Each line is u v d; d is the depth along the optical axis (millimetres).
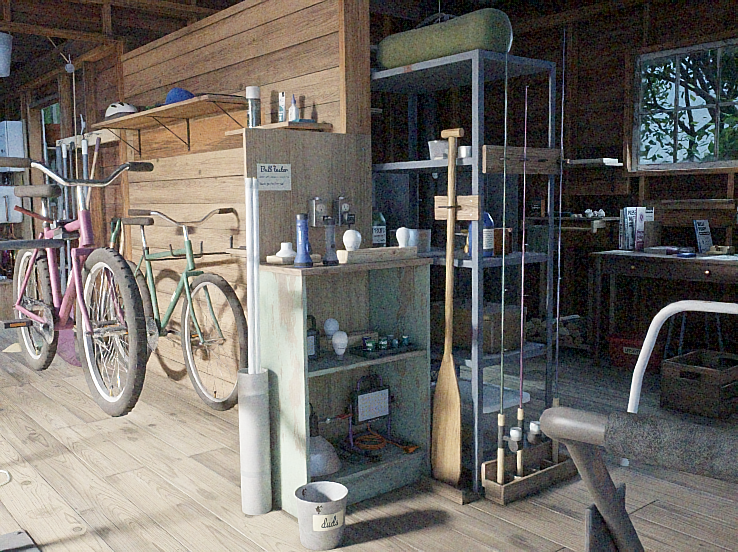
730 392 3711
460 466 2721
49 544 2418
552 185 2907
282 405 2608
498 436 2733
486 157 2610
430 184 5874
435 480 2789
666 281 5022
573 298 5614
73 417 3846
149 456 3239
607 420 478
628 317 5273
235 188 3754
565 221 5525
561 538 2410
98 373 2249
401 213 6405
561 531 2461
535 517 2571
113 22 4836
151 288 3953
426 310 2828
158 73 4383
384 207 6279
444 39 2773
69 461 3191
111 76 5228
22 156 6828
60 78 5906
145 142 4617
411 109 3516
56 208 7767
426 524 2526
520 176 5828
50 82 6364
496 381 4474
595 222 4981
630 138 5089
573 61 5392
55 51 5292
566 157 5474
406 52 2943
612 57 5210
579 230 5076
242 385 2578
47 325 2474
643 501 2691
